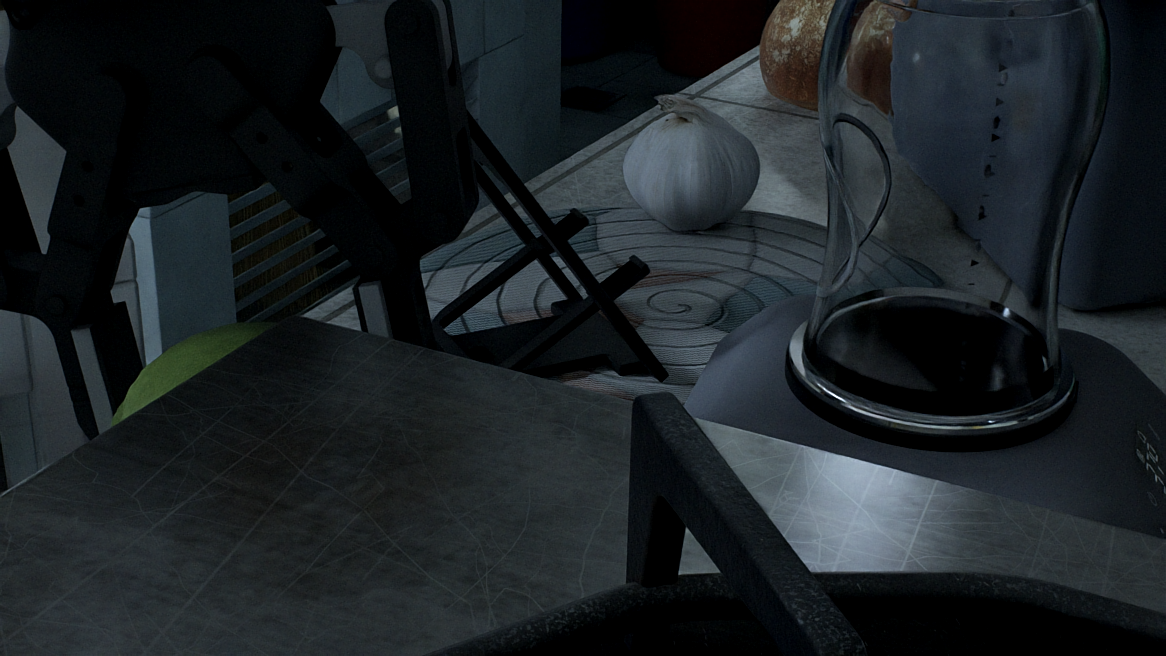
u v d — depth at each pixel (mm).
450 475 312
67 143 420
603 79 3499
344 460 316
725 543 214
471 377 347
